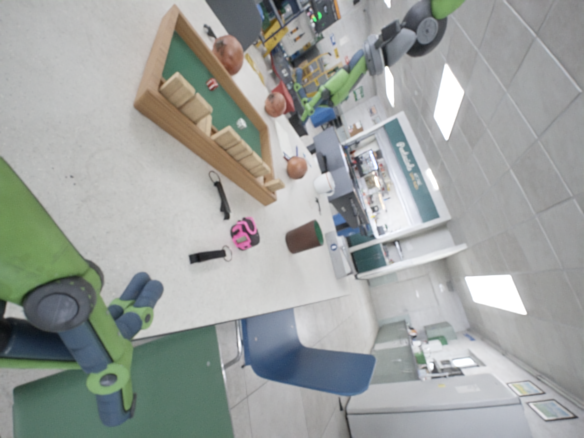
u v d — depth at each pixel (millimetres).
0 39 145
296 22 5127
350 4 5703
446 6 294
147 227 224
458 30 2451
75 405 304
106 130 210
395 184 5778
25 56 159
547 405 2294
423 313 6648
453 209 4628
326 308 2817
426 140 4916
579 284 1859
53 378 297
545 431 1972
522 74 1797
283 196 619
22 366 71
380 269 5232
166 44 283
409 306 6872
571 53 1325
